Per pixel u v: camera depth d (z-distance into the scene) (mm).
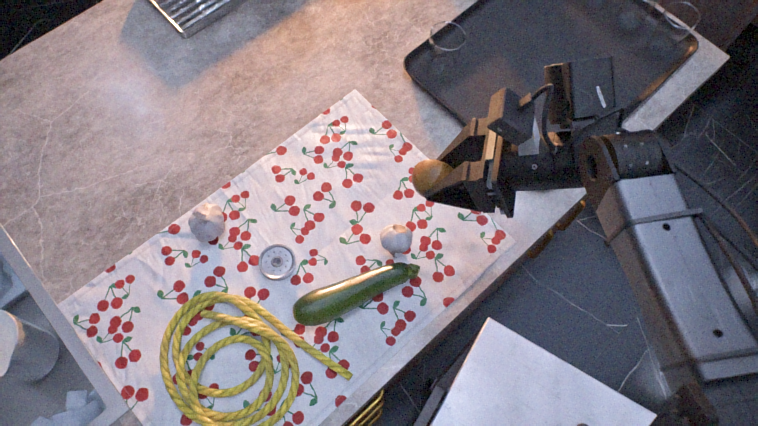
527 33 1081
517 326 1764
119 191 938
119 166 956
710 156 2017
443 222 926
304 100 1016
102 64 1038
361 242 909
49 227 911
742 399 392
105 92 1014
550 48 1068
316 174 957
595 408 805
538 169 591
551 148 568
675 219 458
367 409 911
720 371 387
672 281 431
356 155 972
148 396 811
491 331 845
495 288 1655
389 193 945
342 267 892
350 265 894
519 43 1072
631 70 1052
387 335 852
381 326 857
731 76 2158
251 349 840
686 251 444
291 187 946
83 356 830
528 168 595
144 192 938
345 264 894
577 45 1072
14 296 966
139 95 1013
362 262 896
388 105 1015
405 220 926
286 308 865
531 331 1758
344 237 913
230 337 835
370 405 914
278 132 988
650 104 1026
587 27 1090
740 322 411
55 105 1001
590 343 1747
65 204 927
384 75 1040
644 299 444
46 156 961
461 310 870
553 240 1879
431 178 681
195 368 811
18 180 942
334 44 1066
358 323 858
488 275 893
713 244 1885
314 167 962
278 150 973
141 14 1086
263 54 1054
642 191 468
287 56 1053
